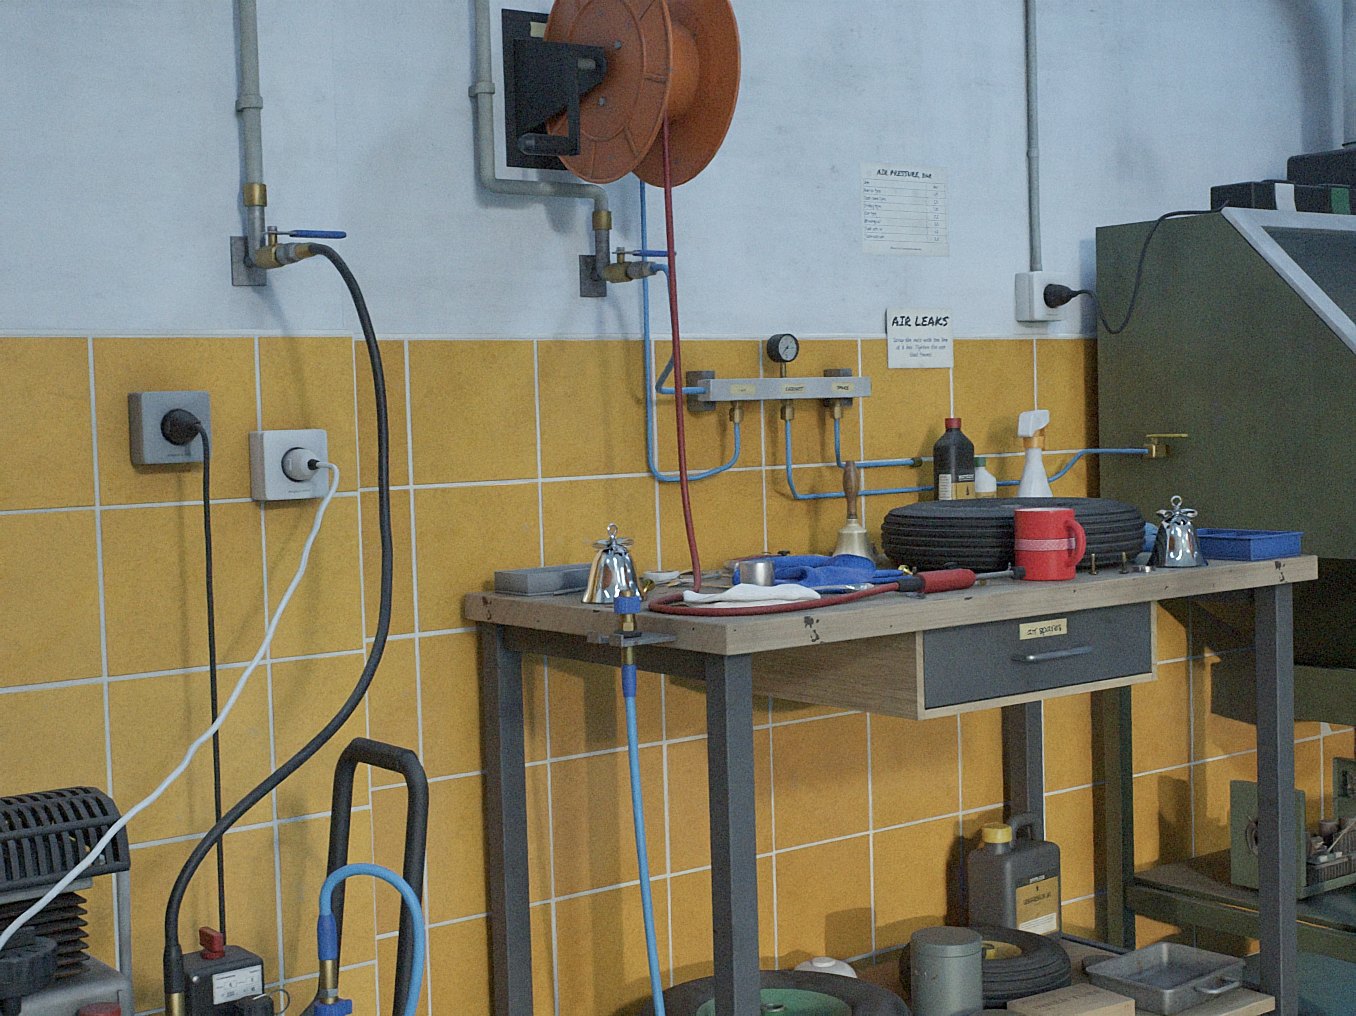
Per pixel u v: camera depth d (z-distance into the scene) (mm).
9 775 2156
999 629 2454
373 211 2537
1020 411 3290
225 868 2317
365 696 2427
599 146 2535
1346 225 3266
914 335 3130
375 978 2445
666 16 2399
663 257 2829
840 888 3062
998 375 3255
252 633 2331
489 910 2663
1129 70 3453
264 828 2347
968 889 3240
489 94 2592
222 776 2312
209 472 2159
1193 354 3164
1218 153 3613
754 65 2925
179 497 2271
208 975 1911
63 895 1820
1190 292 3162
